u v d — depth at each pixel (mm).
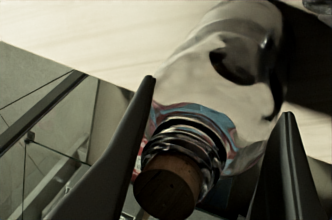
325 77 200
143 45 216
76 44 225
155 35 212
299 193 114
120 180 103
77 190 98
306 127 212
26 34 230
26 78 1400
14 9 225
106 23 216
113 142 109
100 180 101
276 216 121
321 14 179
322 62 198
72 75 962
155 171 112
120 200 100
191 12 203
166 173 112
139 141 112
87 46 223
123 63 222
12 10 226
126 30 215
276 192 124
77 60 228
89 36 221
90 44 223
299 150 124
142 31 213
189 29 207
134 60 220
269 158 136
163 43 213
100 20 216
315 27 193
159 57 216
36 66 1372
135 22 212
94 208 96
